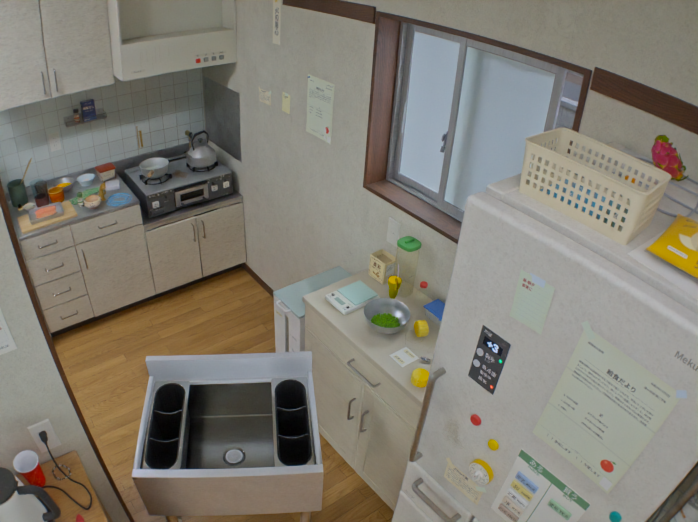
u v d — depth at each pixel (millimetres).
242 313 3389
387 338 2001
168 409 1902
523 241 885
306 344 2328
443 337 1146
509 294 950
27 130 2771
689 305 716
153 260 3210
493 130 1819
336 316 2094
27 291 1120
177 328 3226
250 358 1842
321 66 2306
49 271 2766
